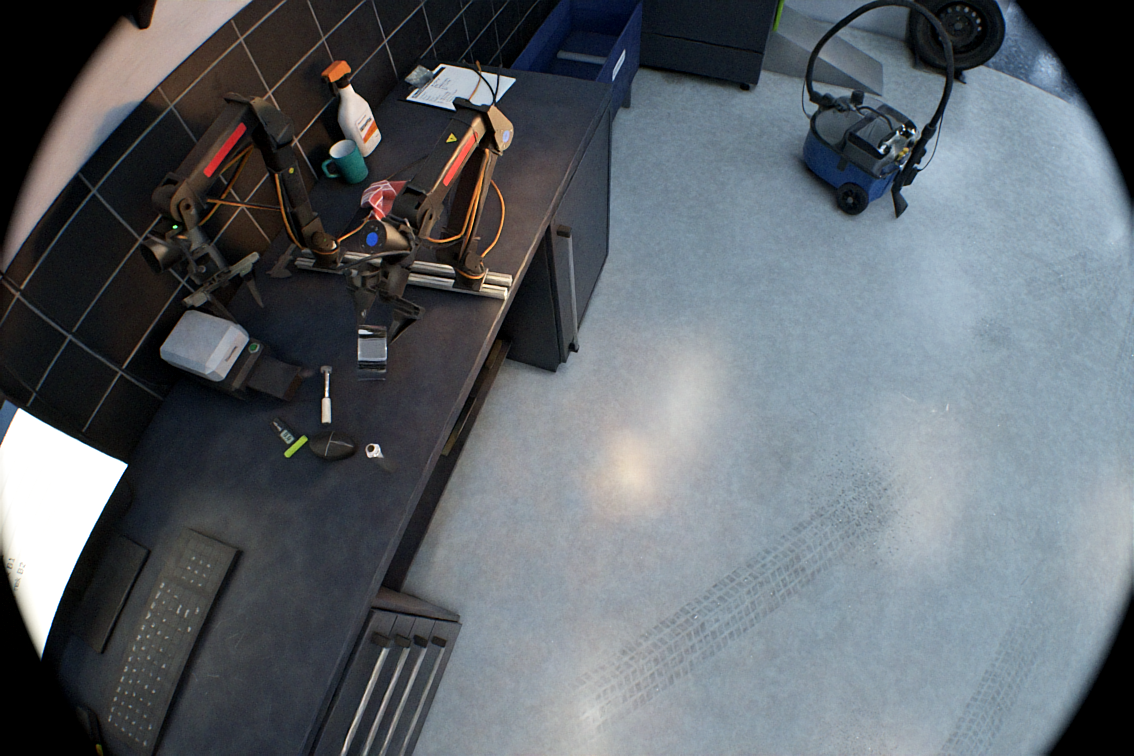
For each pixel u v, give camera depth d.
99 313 0.940
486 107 0.939
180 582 0.941
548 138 1.467
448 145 0.937
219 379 1.057
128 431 1.076
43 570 0.787
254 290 0.971
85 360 0.934
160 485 1.054
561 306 1.736
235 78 1.076
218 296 1.232
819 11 3.245
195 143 1.038
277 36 1.141
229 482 1.051
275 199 1.317
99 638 0.899
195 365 1.026
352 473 1.050
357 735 1.046
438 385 1.130
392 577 1.650
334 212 1.380
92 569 0.957
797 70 2.953
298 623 0.924
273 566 0.972
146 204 0.974
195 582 0.943
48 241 0.789
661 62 2.926
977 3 2.534
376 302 1.237
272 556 0.980
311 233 1.150
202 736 0.835
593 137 1.535
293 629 0.919
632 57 2.505
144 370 1.081
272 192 1.300
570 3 2.499
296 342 1.198
